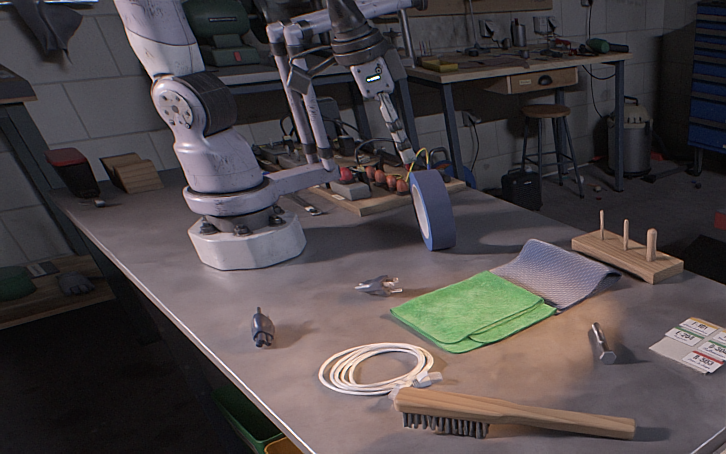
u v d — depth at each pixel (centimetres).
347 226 102.8
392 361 70.2
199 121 78.2
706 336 75.7
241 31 230.8
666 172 415.8
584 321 78.7
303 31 87.3
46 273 231.4
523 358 71.3
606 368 70.1
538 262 90.1
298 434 59.4
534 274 88.2
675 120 460.5
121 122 241.9
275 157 123.7
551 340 74.8
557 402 64.6
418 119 330.3
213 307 79.3
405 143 82.6
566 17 369.6
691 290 86.7
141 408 200.6
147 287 83.3
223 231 87.0
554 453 58.1
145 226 100.6
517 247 97.4
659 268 88.1
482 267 91.1
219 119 80.1
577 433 60.6
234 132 84.3
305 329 75.4
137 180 112.5
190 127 78.4
